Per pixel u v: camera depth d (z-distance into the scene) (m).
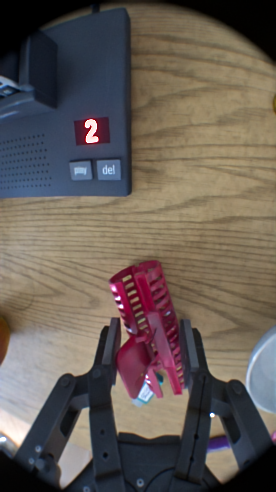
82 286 0.183
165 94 0.123
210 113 0.121
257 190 0.128
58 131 0.128
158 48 0.115
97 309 0.187
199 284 0.157
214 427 0.203
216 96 0.117
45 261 0.184
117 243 0.162
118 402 0.222
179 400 0.200
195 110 0.123
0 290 0.212
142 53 0.118
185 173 0.136
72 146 0.130
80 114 0.120
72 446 1.571
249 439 0.076
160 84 0.122
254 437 0.076
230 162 0.127
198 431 0.079
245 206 0.133
